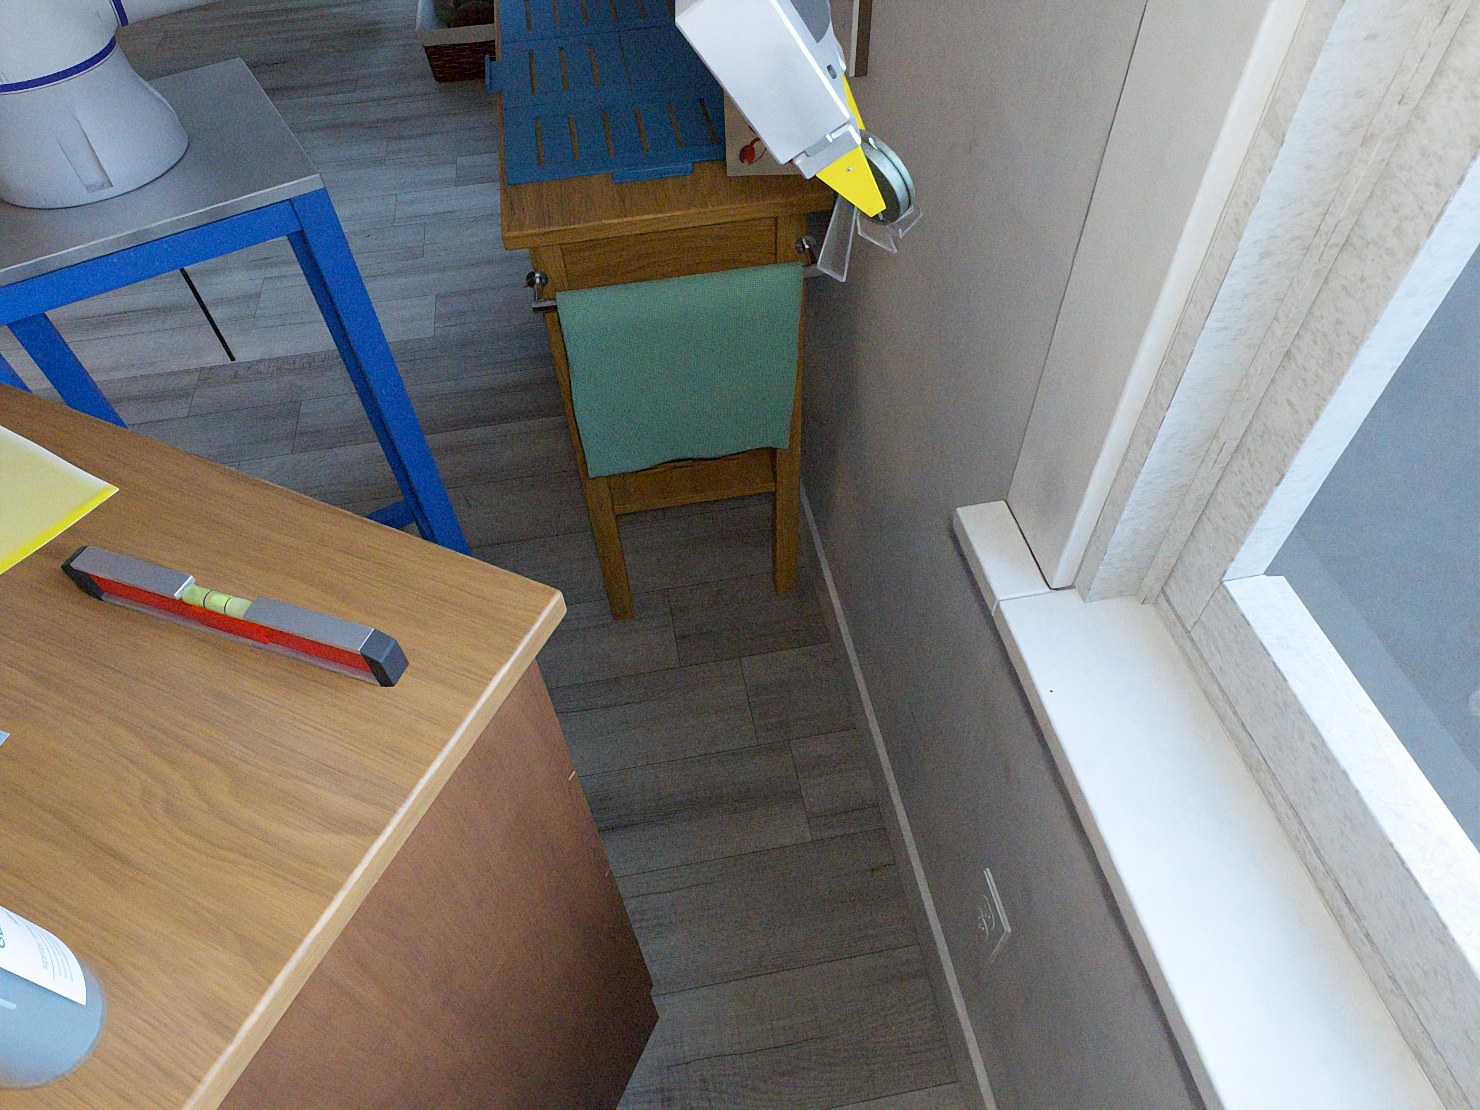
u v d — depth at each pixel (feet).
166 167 3.241
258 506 2.107
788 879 4.668
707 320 3.802
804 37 1.235
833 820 4.856
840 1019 4.253
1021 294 2.324
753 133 3.651
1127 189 1.683
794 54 1.222
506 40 4.672
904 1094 4.055
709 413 4.183
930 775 3.927
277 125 3.445
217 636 1.881
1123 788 1.951
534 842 2.320
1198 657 2.098
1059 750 2.039
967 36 2.401
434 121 9.946
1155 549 2.126
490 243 8.415
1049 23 1.981
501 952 2.346
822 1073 4.117
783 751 5.116
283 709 1.767
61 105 2.964
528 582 1.942
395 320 7.730
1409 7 1.244
